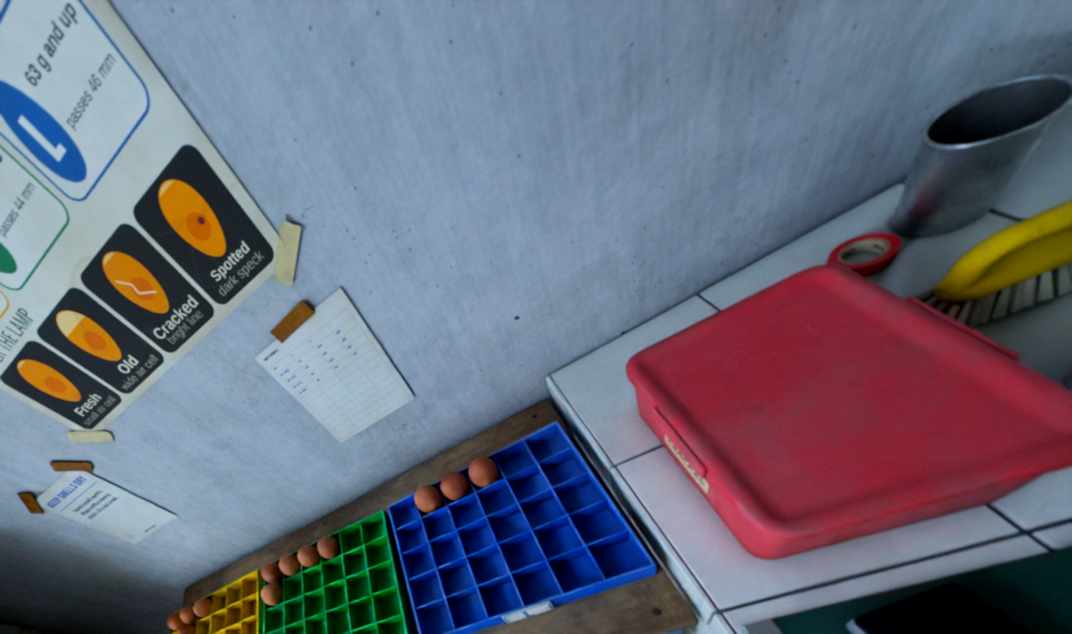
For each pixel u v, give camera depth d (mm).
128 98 325
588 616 476
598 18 323
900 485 289
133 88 321
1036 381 271
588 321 548
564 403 575
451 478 605
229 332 497
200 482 717
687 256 491
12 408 547
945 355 305
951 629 284
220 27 302
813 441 328
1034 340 339
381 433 674
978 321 358
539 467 562
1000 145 340
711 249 488
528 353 579
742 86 368
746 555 387
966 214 387
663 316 542
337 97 341
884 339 330
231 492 751
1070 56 380
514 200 419
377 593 633
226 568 953
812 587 356
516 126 371
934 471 283
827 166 430
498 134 374
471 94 350
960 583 305
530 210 429
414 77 337
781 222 472
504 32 322
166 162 360
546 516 554
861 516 292
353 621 648
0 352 481
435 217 423
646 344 539
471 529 601
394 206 410
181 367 528
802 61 359
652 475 466
